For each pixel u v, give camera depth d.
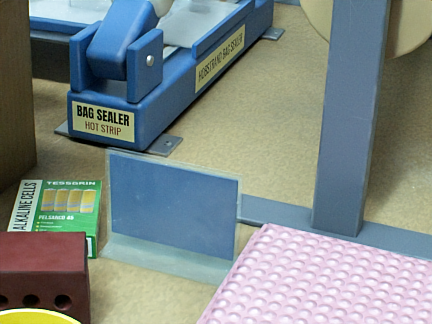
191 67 0.855
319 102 0.912
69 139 0.809
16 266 0.532
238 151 0.801
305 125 0.858
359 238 0.662
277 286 0.551
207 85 0.915
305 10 0.639
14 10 0.667
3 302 0.547
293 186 0.745
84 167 0.760
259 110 0.886
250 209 0.696
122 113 0.766
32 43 1.045
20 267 0.531
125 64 0.752
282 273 0.564
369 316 0.524
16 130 0.712
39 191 0.675
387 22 0.590
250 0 1.005
